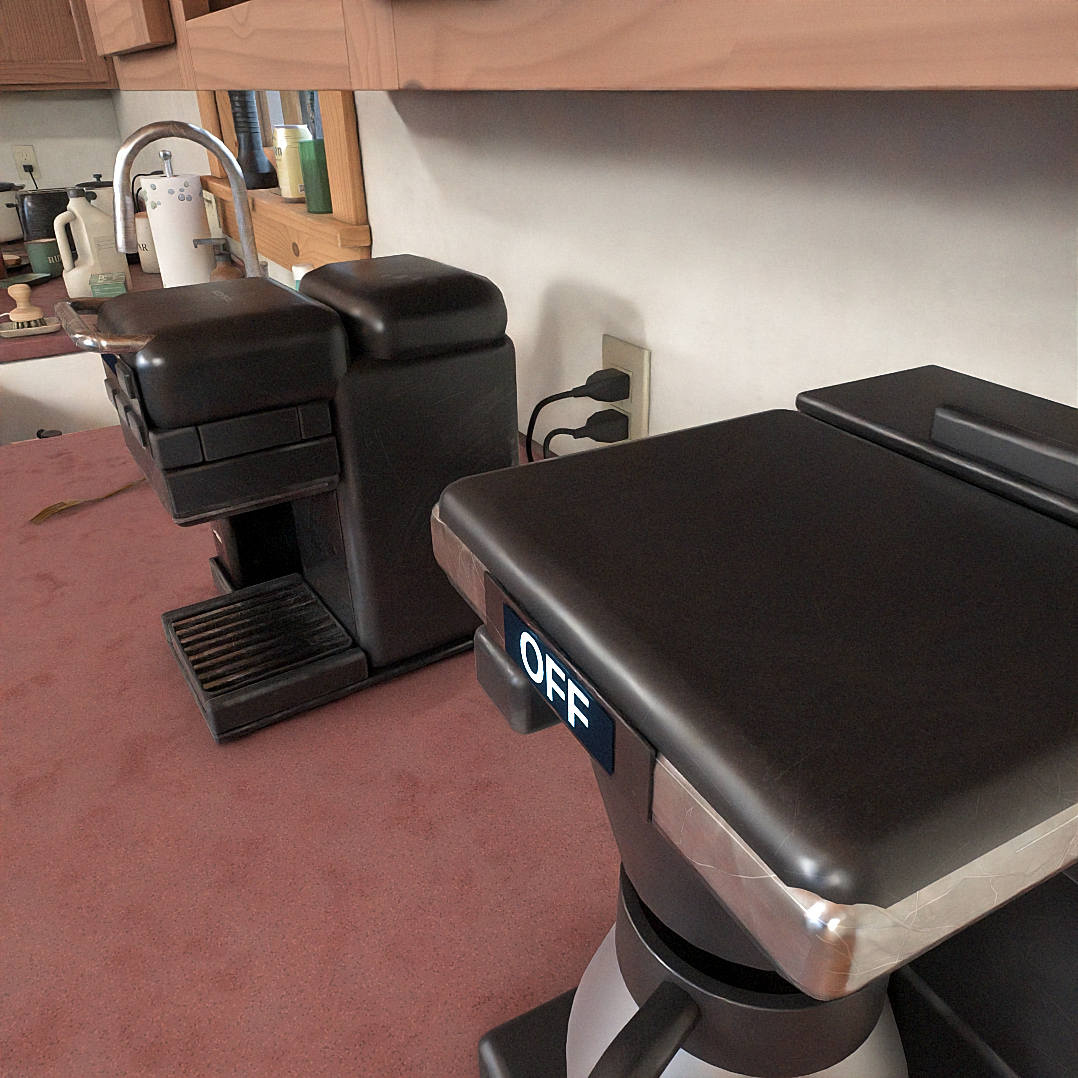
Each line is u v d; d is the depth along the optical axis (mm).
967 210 477
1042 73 135
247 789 646
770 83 182
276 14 442
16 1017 491
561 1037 436
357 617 727
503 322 685
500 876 571
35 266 2379
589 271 809
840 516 261
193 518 601
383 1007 492
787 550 243
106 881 573
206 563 952
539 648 231
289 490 634
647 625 211
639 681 197
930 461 306
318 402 621
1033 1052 325
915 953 164
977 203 471
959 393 353
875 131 513
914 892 155
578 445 909
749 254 627
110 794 644
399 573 716
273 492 628
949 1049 366
